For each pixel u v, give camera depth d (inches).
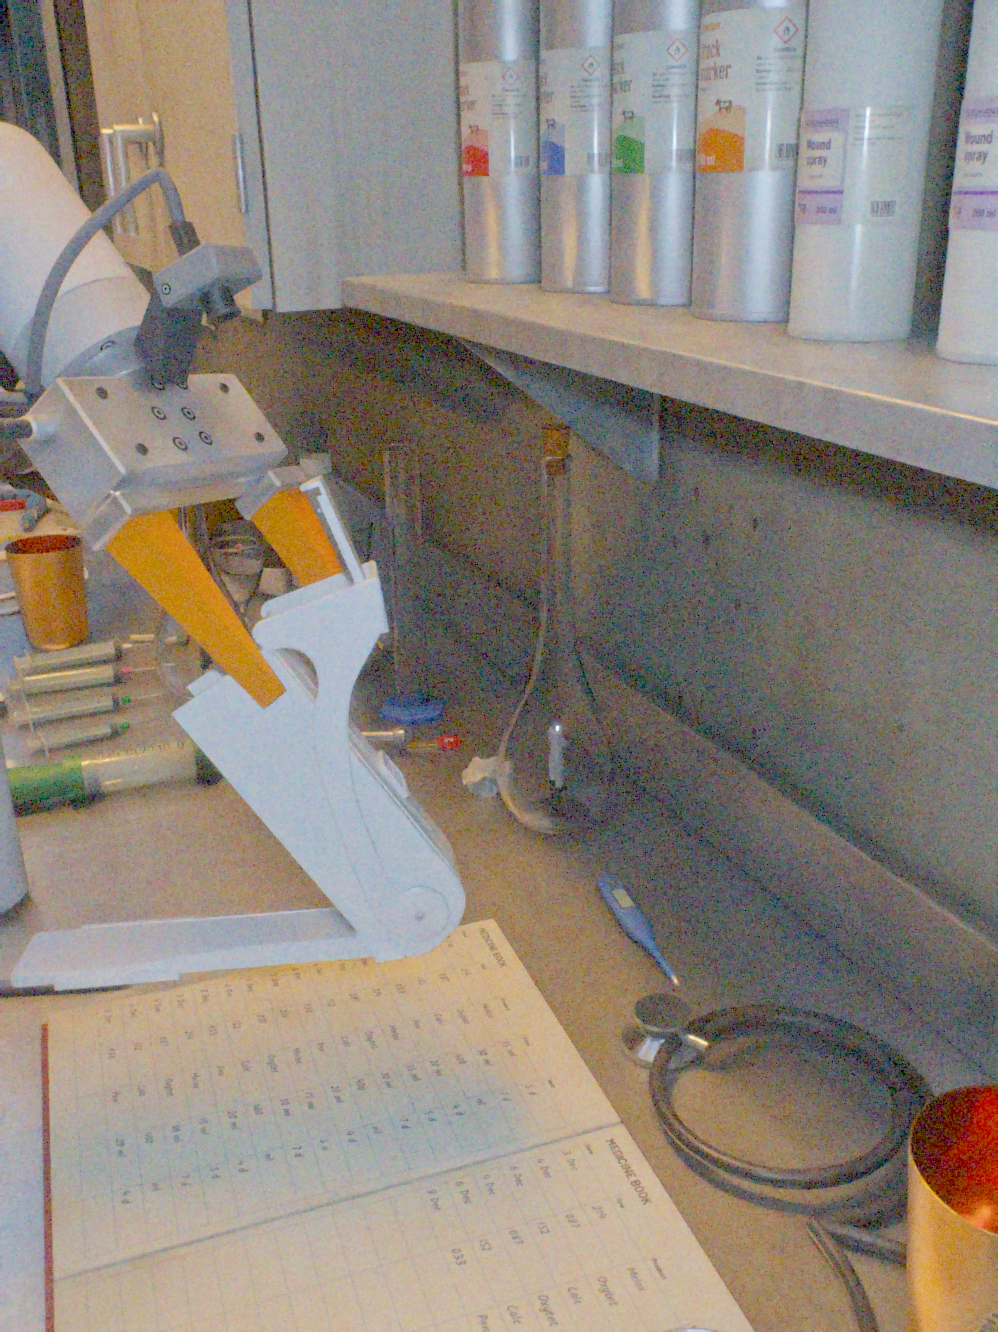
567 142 28.46
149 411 22.73
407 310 31.17
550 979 30.40
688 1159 24.78
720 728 35.88
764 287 23.09
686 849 36.05
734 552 33.67
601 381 35.04
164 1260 22.11
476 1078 26.38
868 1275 22.10
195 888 34.65
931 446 14.99
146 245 55.54
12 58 230.60
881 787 29.53
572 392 34.79
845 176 19.56
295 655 24.10
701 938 31.87
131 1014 28.66
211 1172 24.05
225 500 65.11
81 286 22.75
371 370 60.42
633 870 35.04
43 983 23.00
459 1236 22.47
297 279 38.49
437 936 23.58
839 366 18.03
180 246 22.17
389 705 45.44
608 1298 21.17
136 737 44.13
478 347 33.23
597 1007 29.34
